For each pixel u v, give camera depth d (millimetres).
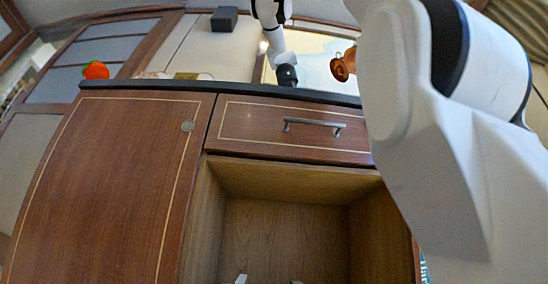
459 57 107
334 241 690
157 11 1285
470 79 114
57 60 992
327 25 1420
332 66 692
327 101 521
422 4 120
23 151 649
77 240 296
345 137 476
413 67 122
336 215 738
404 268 375
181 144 425
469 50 105
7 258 231
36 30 1284
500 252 73
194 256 379
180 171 396
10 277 215
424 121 111
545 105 640
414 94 121
